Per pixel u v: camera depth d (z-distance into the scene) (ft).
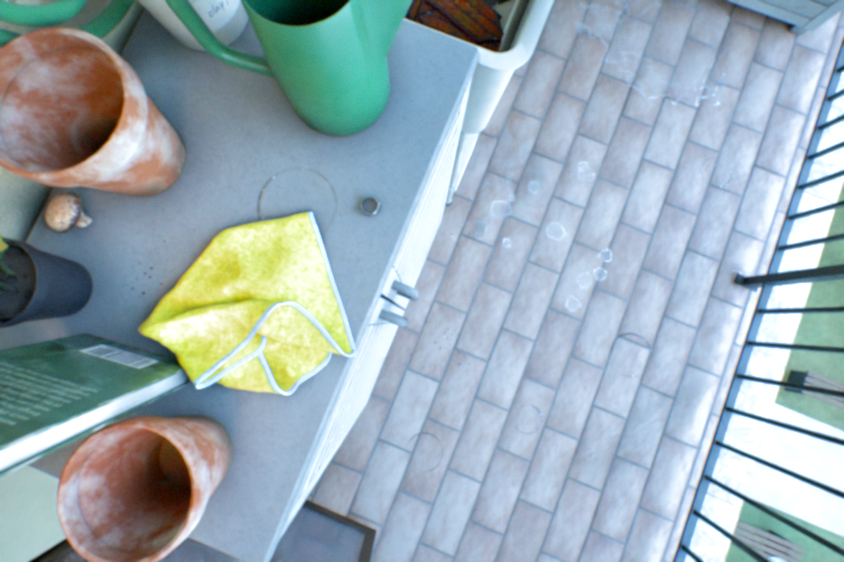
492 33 2.653
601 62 4.735
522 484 4.272
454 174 3.598
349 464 4.298
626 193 4.577
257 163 1.571
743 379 4.009
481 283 4.483
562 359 4.394
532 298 4.464
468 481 4.275
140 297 1.521
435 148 1.576
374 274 1.525
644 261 4.499
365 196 1.555
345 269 1.527
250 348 1.457
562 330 4.428
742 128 4.646
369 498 4.263
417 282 4.489
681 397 4.347
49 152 1.334
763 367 4.373
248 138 1.581
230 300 1.467
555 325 4.434
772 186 4.574
